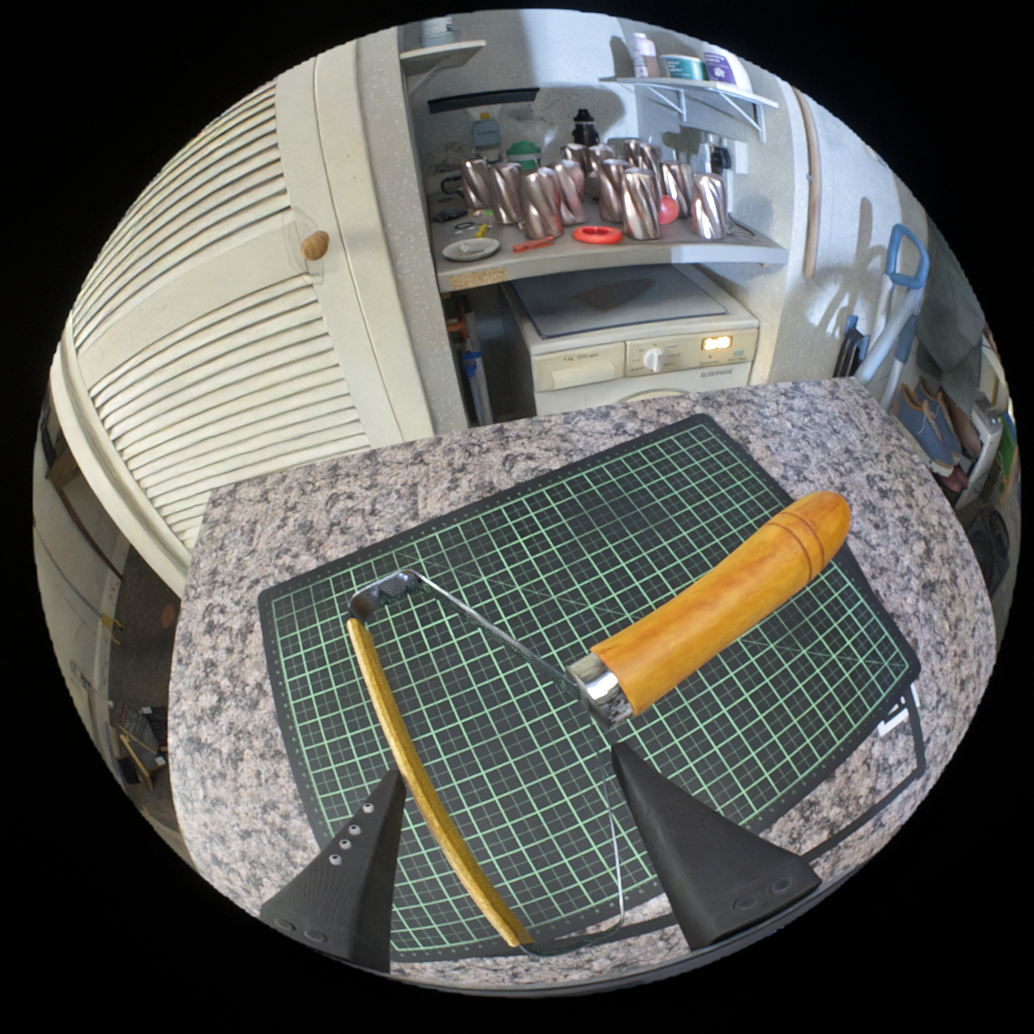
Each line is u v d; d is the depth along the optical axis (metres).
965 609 0.362
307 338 0.710
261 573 0.509
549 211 0.696
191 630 0.460
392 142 0.496
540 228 0.722
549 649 0.425
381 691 0.132
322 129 0.427
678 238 0.735
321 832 0.313
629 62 0.864
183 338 0.624
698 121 0.782
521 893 0.278
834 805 0.279
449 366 0.808
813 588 0.429
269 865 0.280
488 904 0.083
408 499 0.563
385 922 0.062
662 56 0.546
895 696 0.330
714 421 0.606
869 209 0.625
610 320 0.910
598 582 0.466
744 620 0.127
